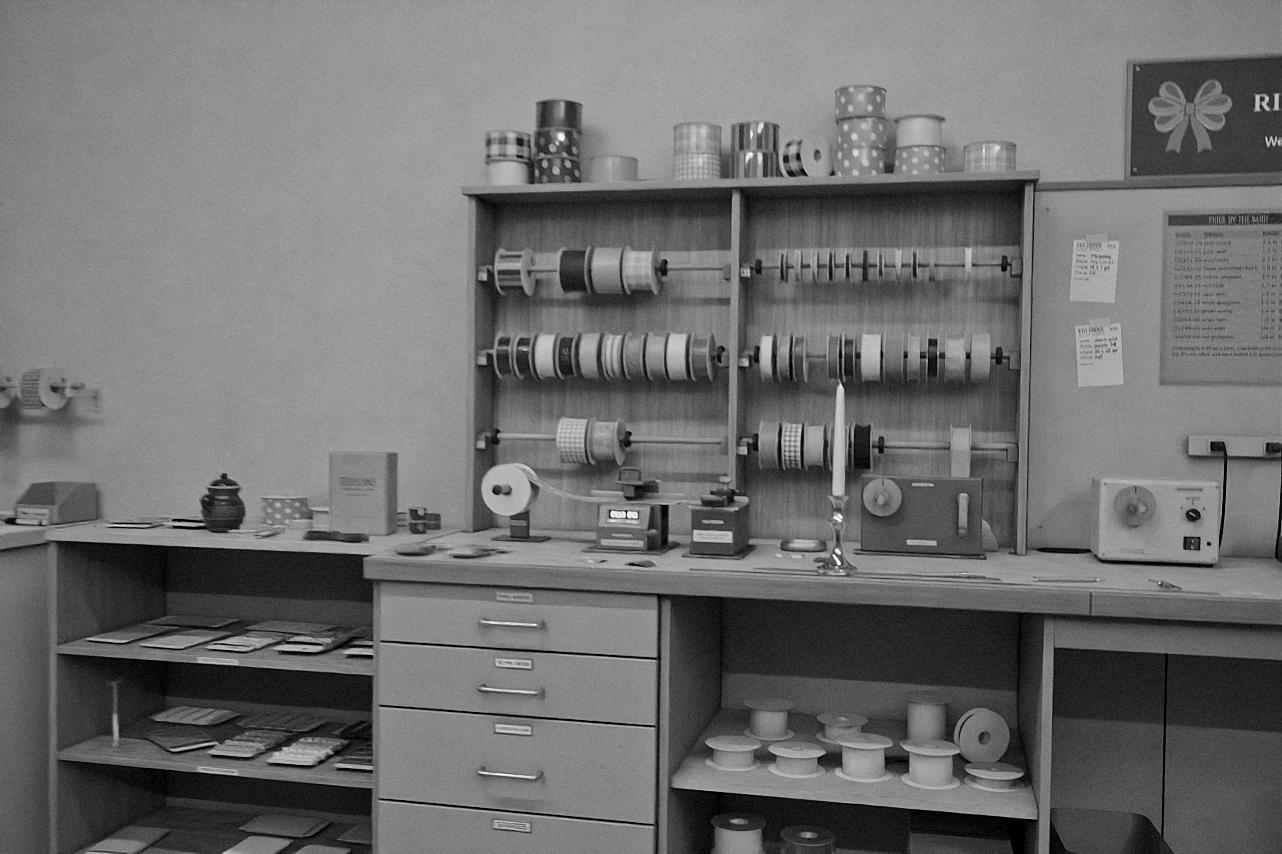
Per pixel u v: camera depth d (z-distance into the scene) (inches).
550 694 93.28
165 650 110.75
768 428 108.11
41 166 130.63
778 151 109.36
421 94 120.49
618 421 111.69
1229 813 104.63
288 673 124.90
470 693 94.78
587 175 116.82
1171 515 96.78
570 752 93.08
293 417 124.56
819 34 111.46
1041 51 107.10
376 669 97.40
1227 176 103.33
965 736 96.97
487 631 94.40
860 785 92.02
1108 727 106.71
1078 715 107.26
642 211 115.11
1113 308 105.68
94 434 129.97
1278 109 102.29
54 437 131.11
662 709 92.09
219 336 126.27
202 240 126.44
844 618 111.73
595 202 116.13
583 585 91.63
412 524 112.06
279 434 124.97
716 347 113.81
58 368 127.05
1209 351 103.94
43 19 130.12
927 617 110.02
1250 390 103.34
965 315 108.60
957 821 101.60
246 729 120.80
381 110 121.51
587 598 92.49
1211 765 104.86
